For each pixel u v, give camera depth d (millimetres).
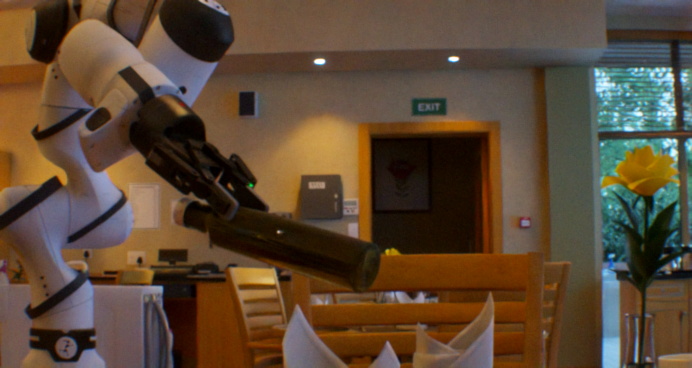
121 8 1250
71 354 1502
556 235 7462
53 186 1537
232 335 7092
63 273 1515
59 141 1510
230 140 7832
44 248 1503
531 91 7697
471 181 9472
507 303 1711
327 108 7802
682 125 7643
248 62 7467
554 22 7026
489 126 7676
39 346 1501
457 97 7735
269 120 7826
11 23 7345
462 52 7174
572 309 7390
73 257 7826
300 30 7158
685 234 7660
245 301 7112
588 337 7357
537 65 7601
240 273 3793
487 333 1293
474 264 1755
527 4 7056
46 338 1498
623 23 7701
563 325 7382
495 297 3037
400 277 1764
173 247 7773
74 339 1509
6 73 7605
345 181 7729
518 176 7632
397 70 7794
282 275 7107
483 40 7050
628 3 7370
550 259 7467
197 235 7769
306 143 7784
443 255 1774
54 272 1509
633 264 894
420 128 7714
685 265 7215
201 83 1134
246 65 7573
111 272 7767
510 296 3047
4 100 8021
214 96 7881
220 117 7859
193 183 927
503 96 7709
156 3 1177
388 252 3658
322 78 7831
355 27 7130
